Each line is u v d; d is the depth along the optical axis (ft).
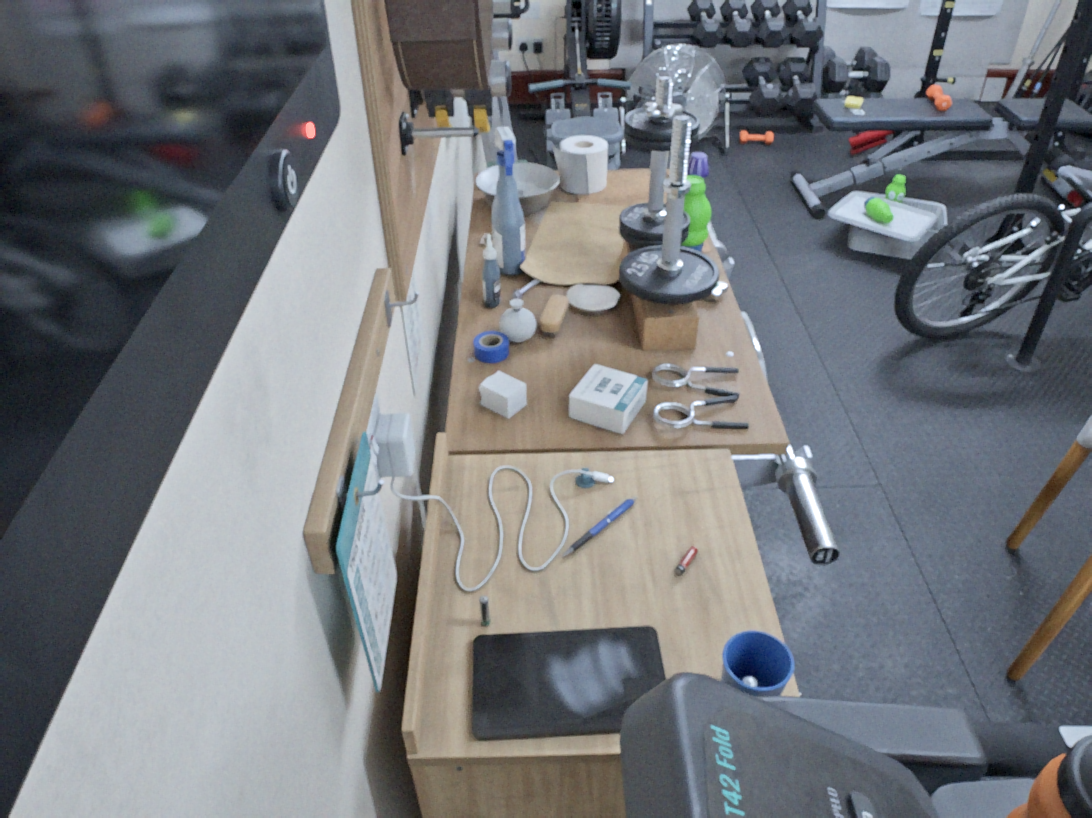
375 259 3.117
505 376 4.155
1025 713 5.823
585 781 2.804
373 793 2.823
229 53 0.474
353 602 2.178
